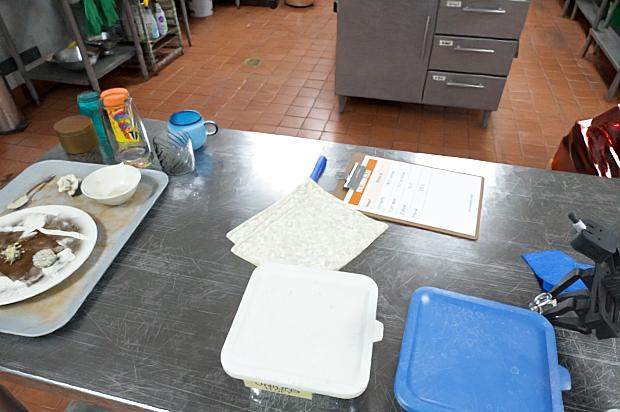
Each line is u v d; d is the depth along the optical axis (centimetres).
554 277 75.4
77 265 76.9
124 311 72.2
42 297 74.1
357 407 59.8
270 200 94.3
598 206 92.2
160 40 380.9
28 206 92.7
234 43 422.2
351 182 96.8
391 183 98.0
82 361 65.3
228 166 104.3
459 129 294.4
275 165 104.5
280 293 62.9
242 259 81.0
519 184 98.2
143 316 71.4
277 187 97.8
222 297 74.3
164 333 68.9
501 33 249.0
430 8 249.5
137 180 93.7
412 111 314.2
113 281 77.1
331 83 351.4
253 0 535.6
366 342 55.7
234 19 478.8
